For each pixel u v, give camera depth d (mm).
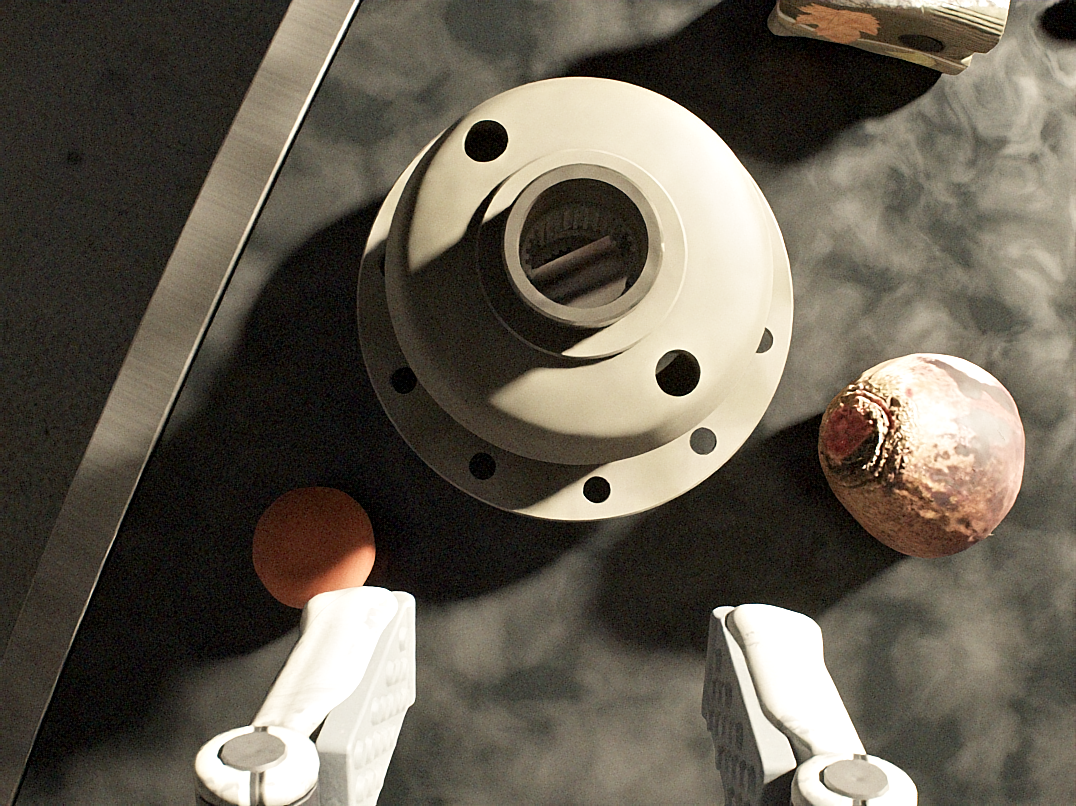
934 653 507
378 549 506
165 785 503
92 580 504
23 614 504
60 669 504
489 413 341
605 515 462
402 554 506
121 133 1329
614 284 396
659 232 314
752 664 126
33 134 1328
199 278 507
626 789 505
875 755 506
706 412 358
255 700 504
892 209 510
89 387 1323
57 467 1321
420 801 504
